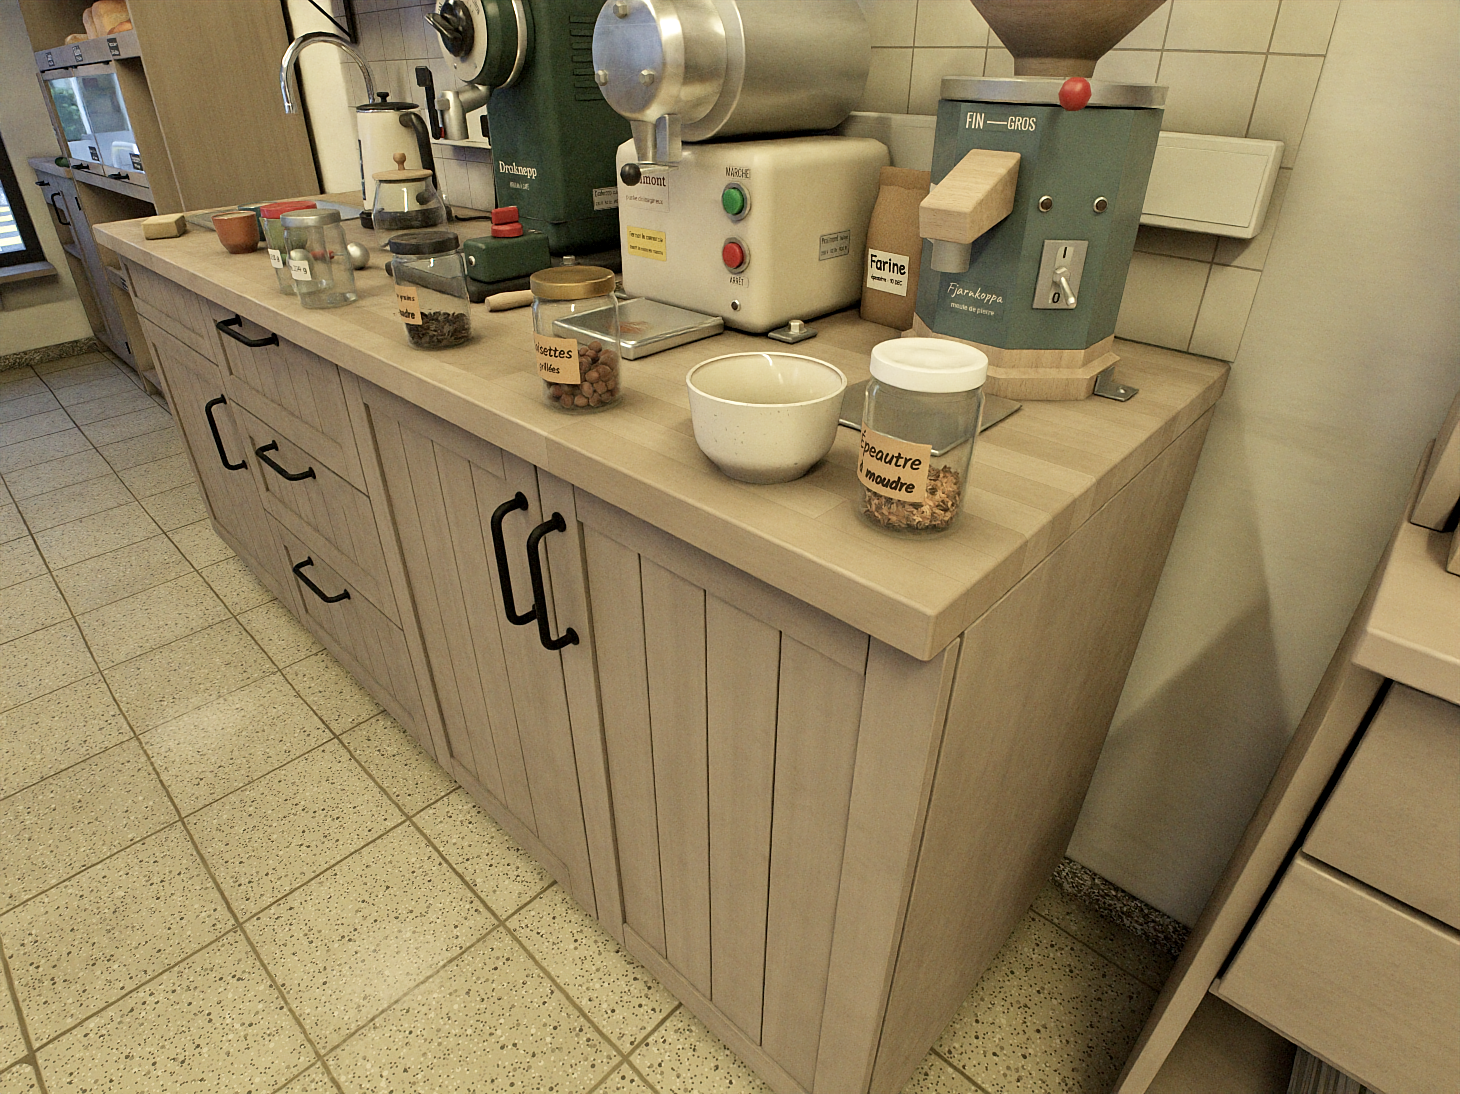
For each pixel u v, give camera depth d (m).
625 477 0.624
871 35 1.001
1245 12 0.735
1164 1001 0.868
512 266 1.067
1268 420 0.859
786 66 0.836
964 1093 1.044
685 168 0.882
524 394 0.763
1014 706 0.672
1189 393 0.778
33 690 1.712
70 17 2.667
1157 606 1.029
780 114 0.885
